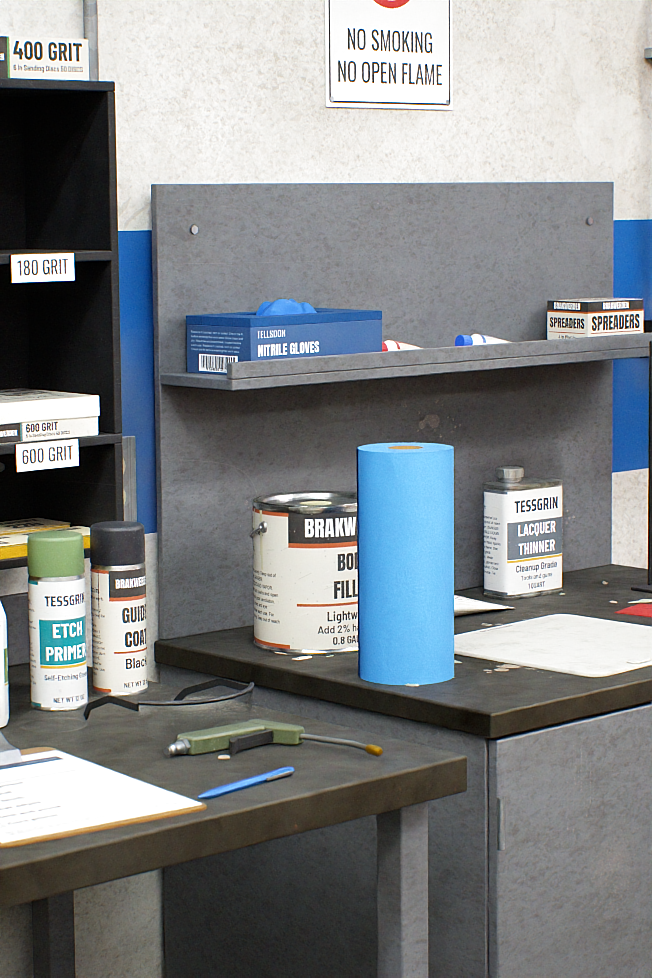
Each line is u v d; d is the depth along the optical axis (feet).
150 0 9.984
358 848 9.382
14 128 9.544
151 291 10.121
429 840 9.072
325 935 9.581
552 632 10.217
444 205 11.124
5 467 9.656
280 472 10.570
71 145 9.333
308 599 9.807
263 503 9.971
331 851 9.506
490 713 8.725
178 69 10.117
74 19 9.729
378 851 8.168
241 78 10.357
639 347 11.424
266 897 9.840
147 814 7.281
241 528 10.442
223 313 10.215
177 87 10.122
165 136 10.101
